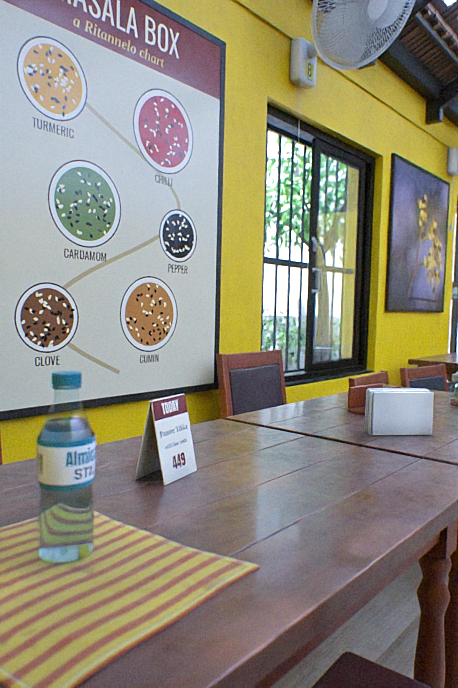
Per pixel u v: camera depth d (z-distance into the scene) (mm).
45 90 1556
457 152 3987
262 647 478
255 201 2345
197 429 1318
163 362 1968
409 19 2760
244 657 462
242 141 2255
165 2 1897
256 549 670
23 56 1500
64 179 1619
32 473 948
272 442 1208
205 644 479
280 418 1474
